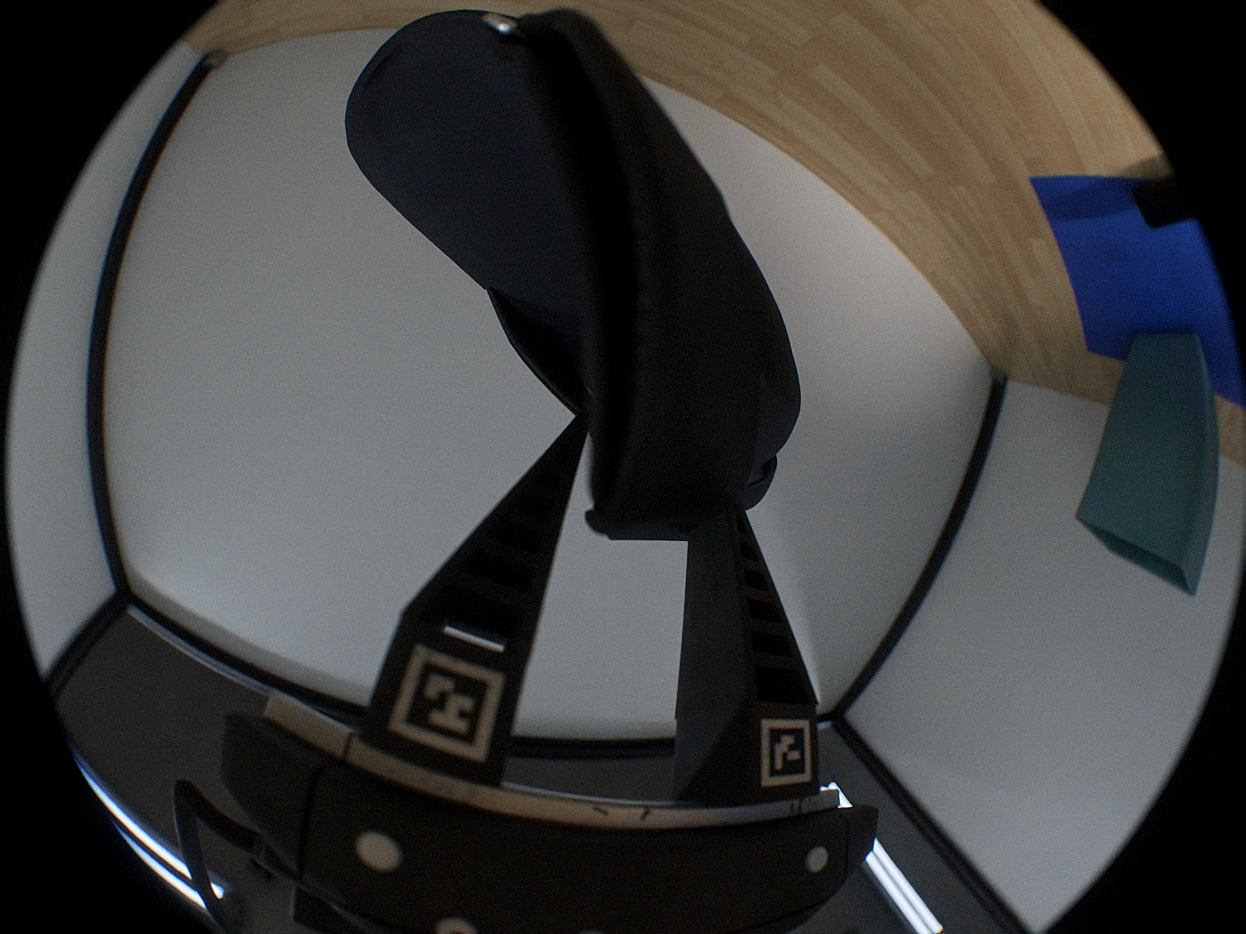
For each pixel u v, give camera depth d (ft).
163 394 0.704
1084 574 1.033
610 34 0.678
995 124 0.374
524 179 0.285
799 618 1.880
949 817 1.142
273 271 0.786
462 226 0.327
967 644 1.716
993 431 1.884
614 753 1.733
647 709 1.798
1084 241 0.433
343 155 0.727
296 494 1.038
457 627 0.247
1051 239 0.578
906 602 2.242
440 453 1.157
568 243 0.345
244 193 0.616
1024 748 0.957
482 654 0.171
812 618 1.918
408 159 0.254
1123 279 0.360
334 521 1.109
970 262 1.083
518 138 0.248
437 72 0.179
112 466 0.602
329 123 0.648
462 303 1.035
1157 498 0.333
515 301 0.409
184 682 1.969
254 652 1.121
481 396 1.140
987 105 0.334
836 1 0.298
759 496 0.625
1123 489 0.518
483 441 1.185
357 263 0.890
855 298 1.377
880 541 1.895
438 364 1.072
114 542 0.636
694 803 0.190
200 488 0.876
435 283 0.991
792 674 0.249
